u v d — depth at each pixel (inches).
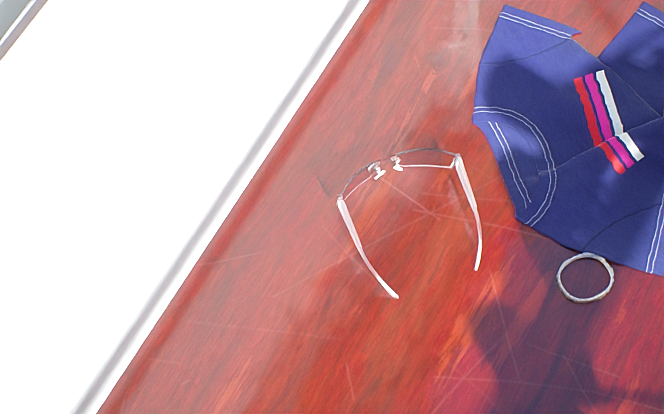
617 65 66.48
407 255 62.17
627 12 67.98
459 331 60.53
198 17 48.60
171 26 46.74
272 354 60.08
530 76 66.24
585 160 63.48
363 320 60.77
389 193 63.56
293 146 64.67
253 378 59.59
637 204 63.18
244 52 54.82
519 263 61.98
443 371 59.71
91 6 40.49
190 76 50.58
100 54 42.60
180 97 50.64
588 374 59.64
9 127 39.29
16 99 38.89
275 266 61.94
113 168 47.88
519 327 60.61
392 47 67.10
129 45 44.28
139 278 55.89
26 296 46.10
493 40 67.16
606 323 60.69
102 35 42.10
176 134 52.06
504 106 65.50
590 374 59.64
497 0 68.31
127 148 48.21
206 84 52.53
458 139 64.82
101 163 46.69
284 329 60.59
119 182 49.01
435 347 60.21
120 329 56.69
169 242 57.27
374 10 68.06
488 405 59.03
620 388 59.35
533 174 63.91
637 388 59.35
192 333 60.52
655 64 66.53
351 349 60.17
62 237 46.57
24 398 50.32
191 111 52.39
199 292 61.39
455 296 61.27
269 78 59.37
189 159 54.74
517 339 60.36
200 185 57.53
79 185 45.84
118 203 49.87
